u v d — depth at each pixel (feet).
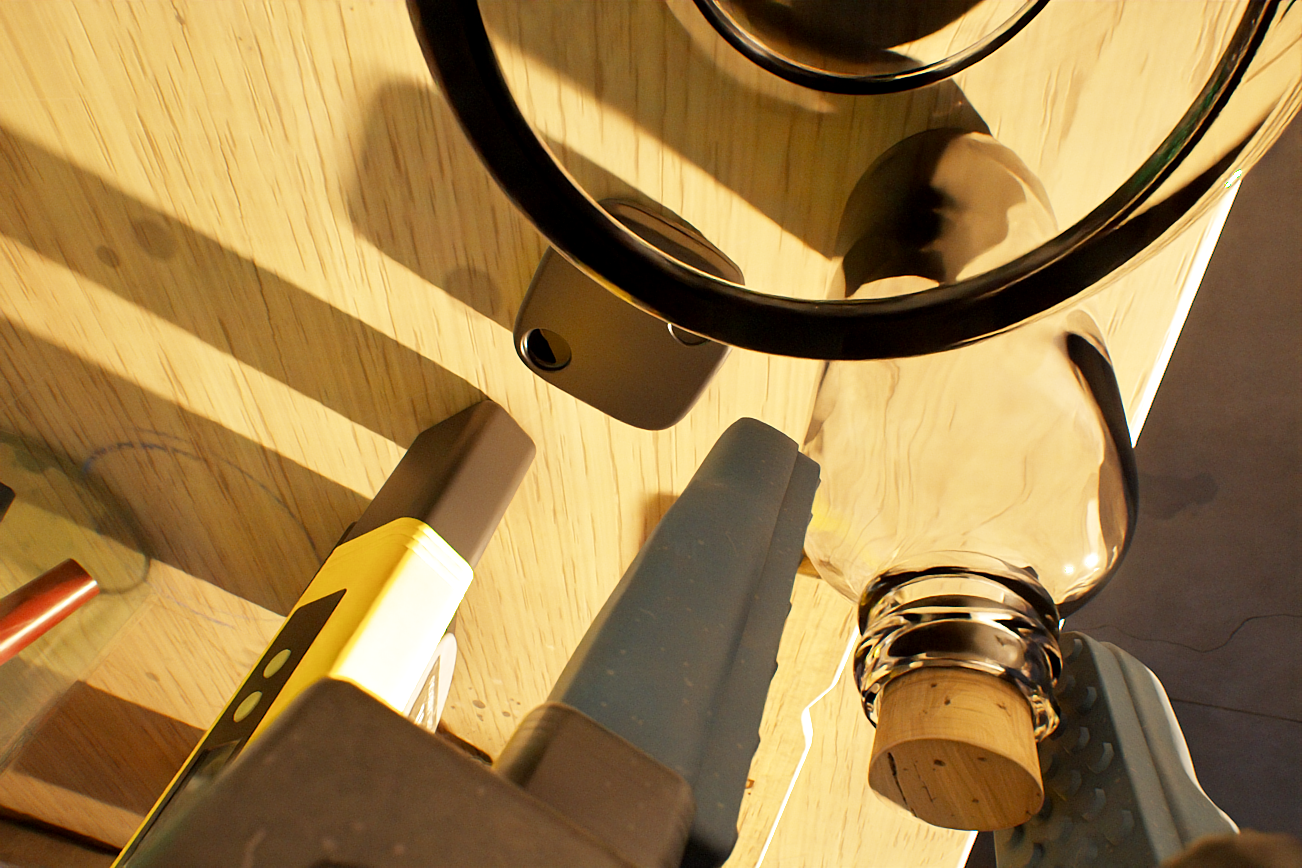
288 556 0.876
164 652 1.074
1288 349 3.538
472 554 0.597
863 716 0.815
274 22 0.522
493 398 0.673
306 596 0.575
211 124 0.578
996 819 0.271
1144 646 4.768
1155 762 0.264
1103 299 0.507
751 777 0.892
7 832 1.606
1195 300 3.504
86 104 0.592
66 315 0.730
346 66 0.529
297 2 0.511
